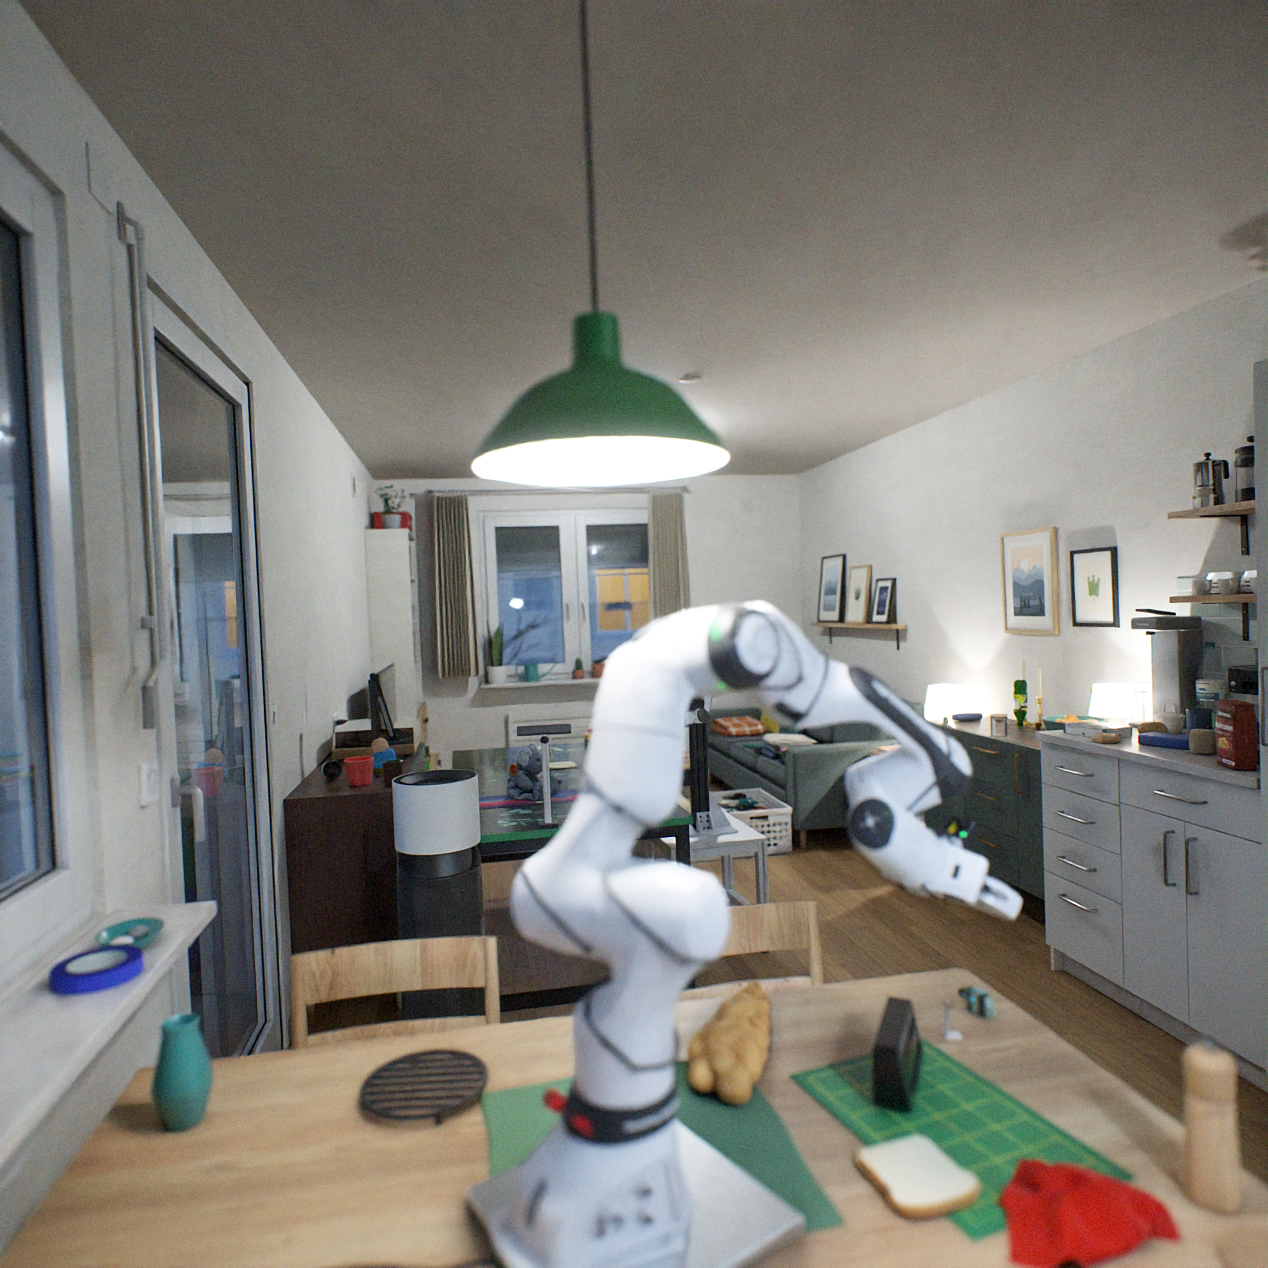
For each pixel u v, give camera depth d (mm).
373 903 3102
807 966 3383
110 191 1756
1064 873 3142
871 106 1811
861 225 2390
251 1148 1134
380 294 2761
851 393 4353
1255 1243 895
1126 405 3550
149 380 1813
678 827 2804
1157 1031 2786
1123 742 2943
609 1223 888
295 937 3057
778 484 7075
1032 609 4181
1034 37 1606
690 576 6961
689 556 6956
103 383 1680
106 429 1684
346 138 1854
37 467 1444
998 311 3169
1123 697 3368
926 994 1495
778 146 1956
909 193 2210
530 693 6755
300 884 3056
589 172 1022
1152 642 3277
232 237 2310
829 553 6552
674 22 1526
